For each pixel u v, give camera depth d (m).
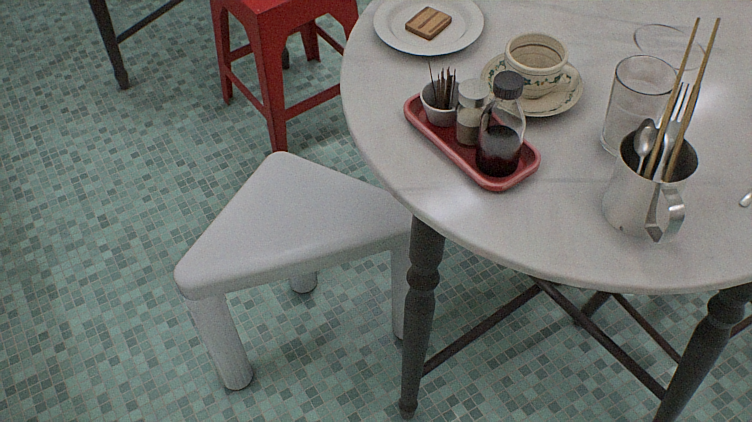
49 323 1.646
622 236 0.825
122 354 1.589
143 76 2.194
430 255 1.016
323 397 1.509
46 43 2.319
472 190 0.876
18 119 2.091
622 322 1.597
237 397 1.515
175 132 2.032
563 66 0.909
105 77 2.198
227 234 1.246
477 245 0.825
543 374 1.525
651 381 1.301
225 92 2.060
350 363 1.557
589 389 1.499
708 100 0.964
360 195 1.292
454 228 0.840
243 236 1.242
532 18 1.091
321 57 2.222
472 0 1.090
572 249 0.816
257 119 2.055
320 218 1.262
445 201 0.867
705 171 0.883
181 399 1.516
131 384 1.542
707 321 1.071
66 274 1.732
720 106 0.956
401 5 1.097
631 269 0.795
